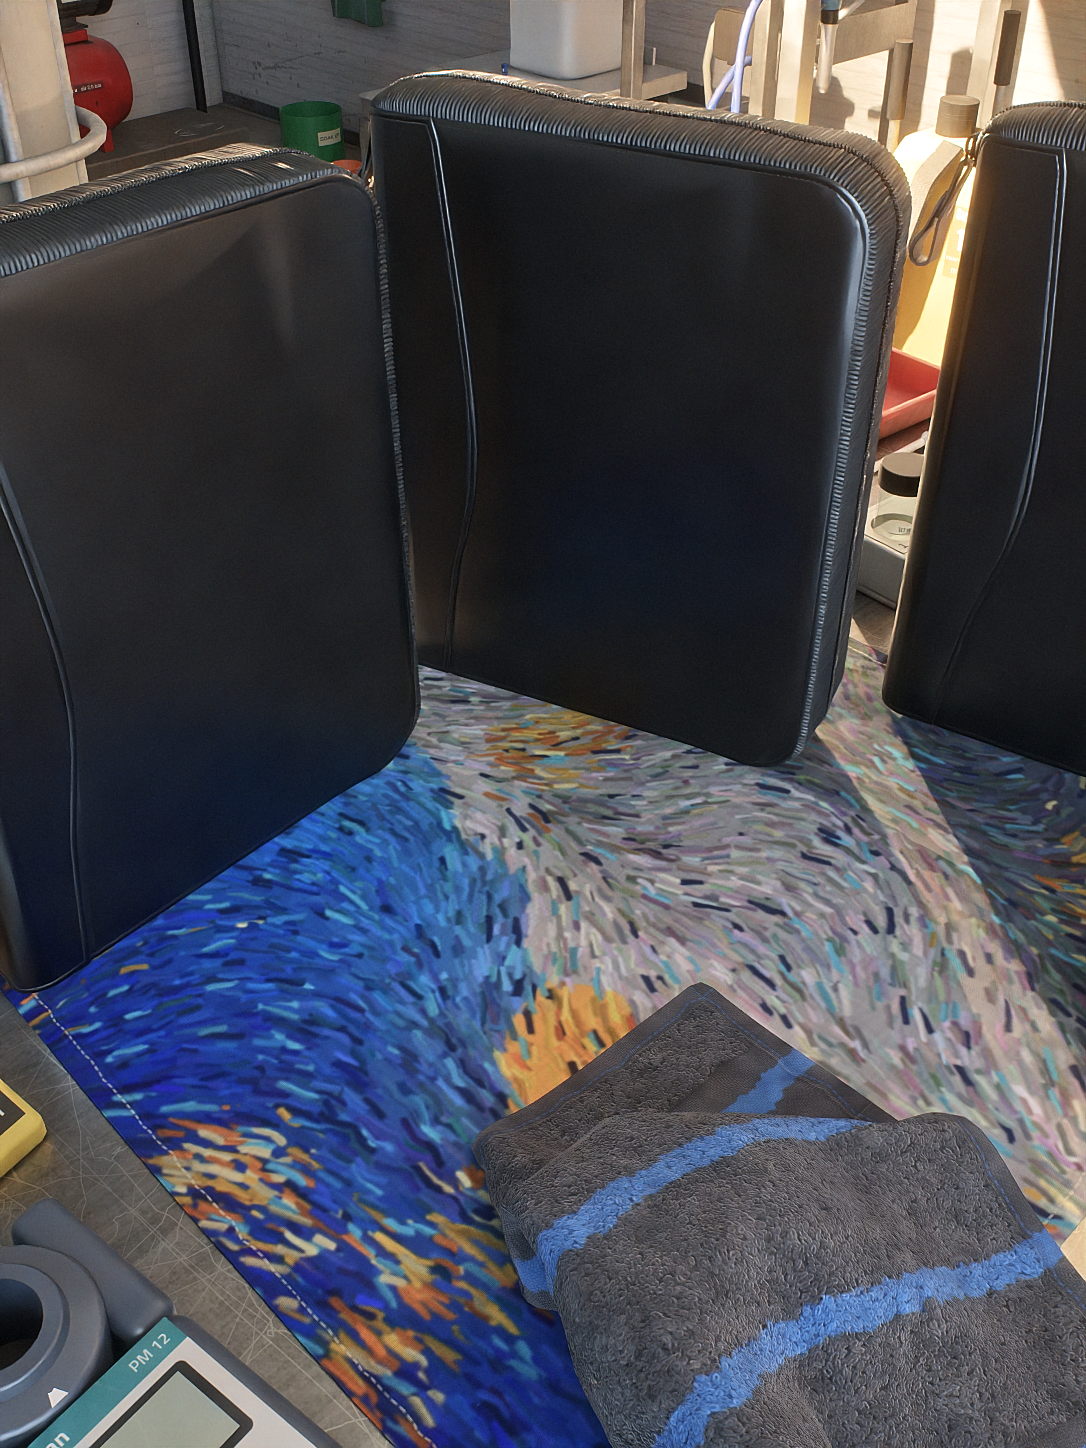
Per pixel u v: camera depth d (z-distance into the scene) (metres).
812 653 0.556
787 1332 0.367
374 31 3.773
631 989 0.506
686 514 0.549
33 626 0.435
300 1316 0.408
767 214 0.469
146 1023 0.494
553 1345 0.401
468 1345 0.401
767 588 0.549
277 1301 0.412
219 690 0.509
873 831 0.571
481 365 0.553
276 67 4.144
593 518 0.570
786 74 2.177
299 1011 0.498
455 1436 0.381
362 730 0.580
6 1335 0.390
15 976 0.496
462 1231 0.430
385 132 0.515
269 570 0.504
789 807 0.583
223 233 0.431
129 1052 0.483
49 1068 0.479
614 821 0.576
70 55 3.649
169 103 4.288
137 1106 0.466
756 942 0.523
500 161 0.502
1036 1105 0.466
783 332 0.489
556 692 0.631
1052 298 0.504
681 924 0.531
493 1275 0.419
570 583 0.593
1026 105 0.498
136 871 0.514
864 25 2.506
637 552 0.569
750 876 0.551
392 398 0.517
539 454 0.564
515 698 0.640
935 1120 0.437
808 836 0.569
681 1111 0.460
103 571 0.448
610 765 0.604
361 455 0.514
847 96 2.847
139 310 0.419
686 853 0.561
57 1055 0.482
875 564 0.697
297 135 3.837
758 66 2.382
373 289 0.486
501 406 0.560
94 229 0.402
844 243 0.462
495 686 0.646
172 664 0.487
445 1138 0.456
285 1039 0.488
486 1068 0.478
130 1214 0.435
